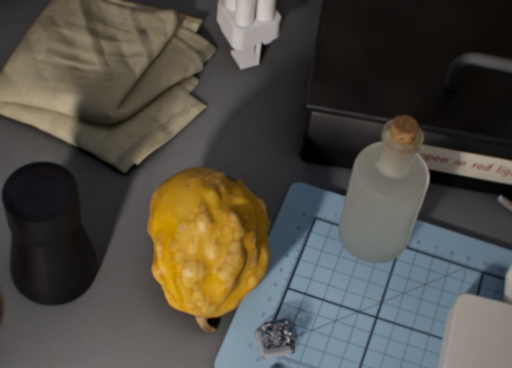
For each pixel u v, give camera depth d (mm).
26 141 546
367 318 484
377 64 534
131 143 538
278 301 487
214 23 621
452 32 558
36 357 459
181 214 446
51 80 546
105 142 536
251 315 480
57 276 463
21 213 431
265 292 489
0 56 589
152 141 543
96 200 523
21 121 550
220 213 448
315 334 476
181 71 574
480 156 520
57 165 450
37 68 553
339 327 479
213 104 574
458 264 509
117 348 466
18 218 429
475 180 538
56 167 449
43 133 551
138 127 547
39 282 465
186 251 443
